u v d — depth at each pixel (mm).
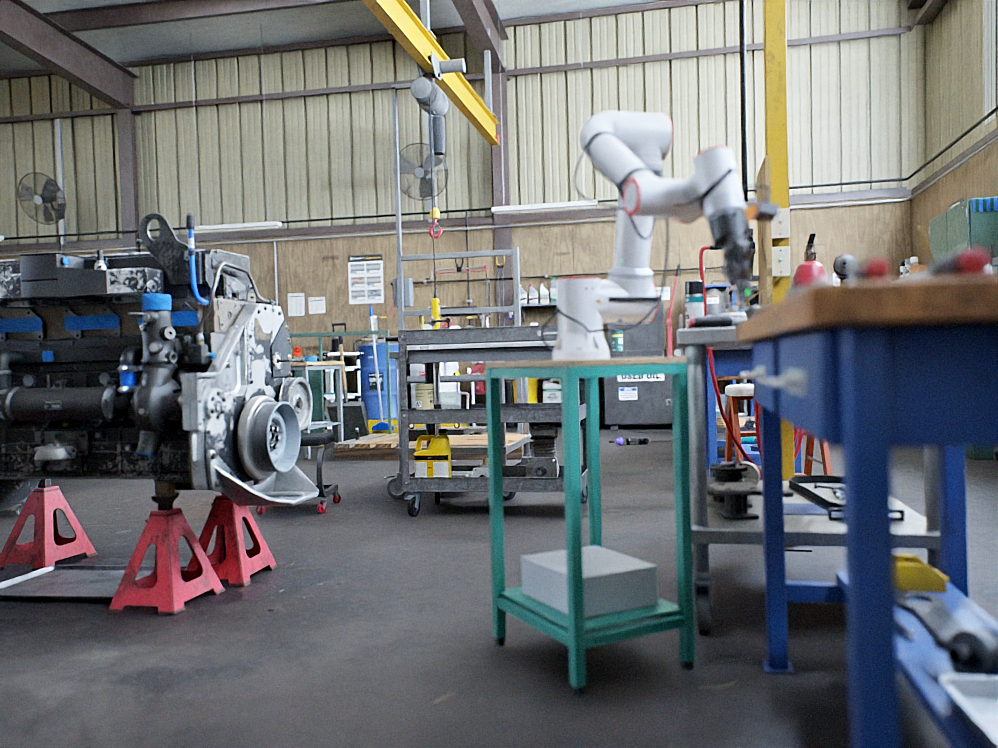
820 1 9534
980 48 7670
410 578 3095
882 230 9257
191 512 4684
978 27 7717
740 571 3073
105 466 2932
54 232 11640
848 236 9329
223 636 2497
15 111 11722
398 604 2766
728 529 2355
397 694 2017
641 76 9968
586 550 2359
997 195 6753
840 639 2327
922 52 9328
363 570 3238
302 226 10886
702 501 2370
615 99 10029
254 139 11005
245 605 2813
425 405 4366
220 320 2945
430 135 7032
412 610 2694
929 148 9217
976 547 3373
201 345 2842
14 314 3046
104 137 11450
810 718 1832
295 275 10705
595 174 10092
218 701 2014
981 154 7089
